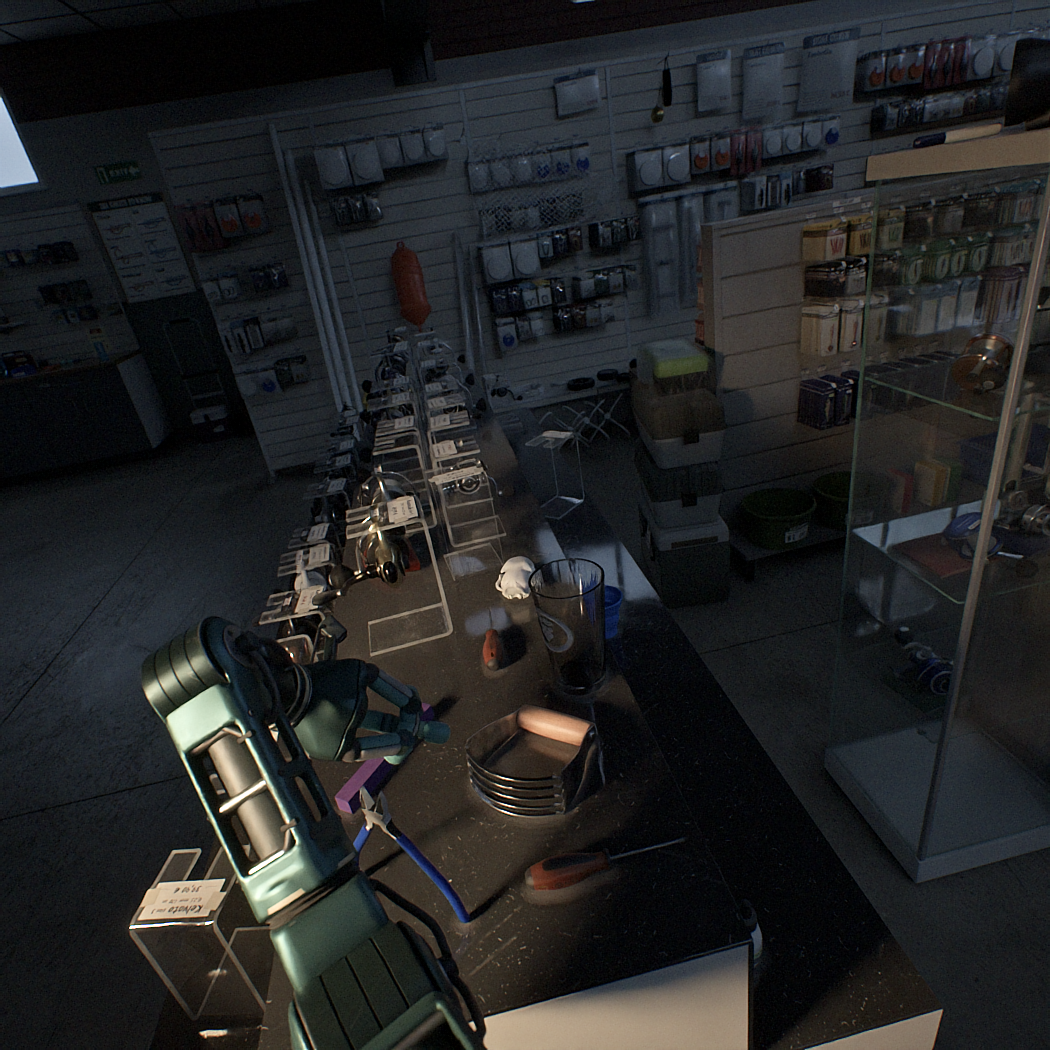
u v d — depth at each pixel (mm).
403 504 902
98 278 5721
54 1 4387
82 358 5970
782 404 2659
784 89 4385
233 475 5129
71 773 2304
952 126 4672
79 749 2416
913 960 1368
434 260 4473
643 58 4166
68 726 2552
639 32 5641
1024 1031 1232
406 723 614
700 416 2307
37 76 5102
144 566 3822
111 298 5810
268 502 4460
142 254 5717
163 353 6093
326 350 4150
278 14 5184
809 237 2335
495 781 634
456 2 5340
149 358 6091
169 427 6307
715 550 2510
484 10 5394
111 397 5631
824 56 4167
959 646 1194
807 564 2759
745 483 2783
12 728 2598
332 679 563
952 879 1503
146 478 5430
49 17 4626
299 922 405
